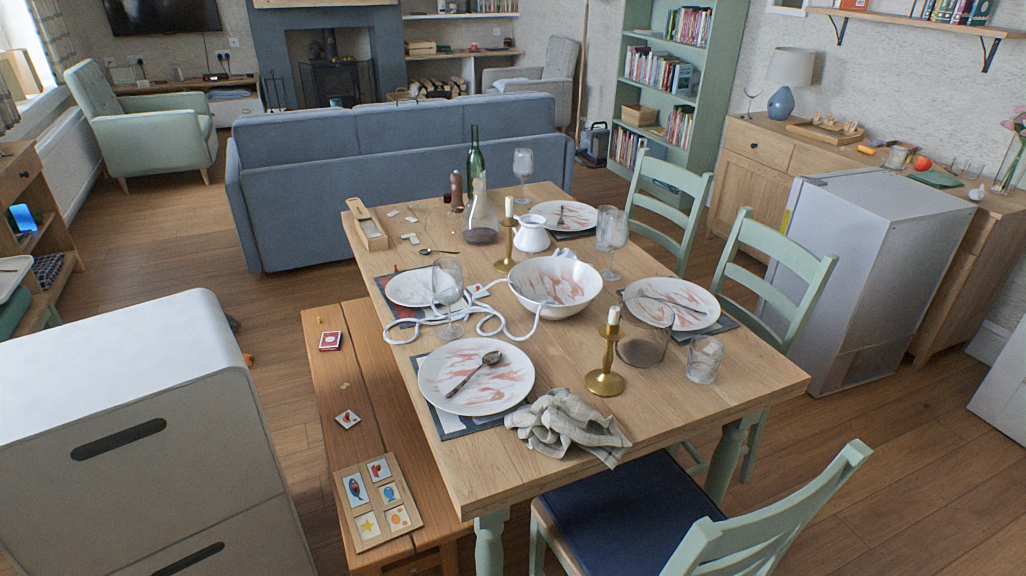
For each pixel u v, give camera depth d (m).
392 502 1.316
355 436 1.504
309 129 2.817
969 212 1.985
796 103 3.215
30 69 3.557
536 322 1.342
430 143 3.129
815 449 2.072
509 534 1.751
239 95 5.441
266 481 1.303
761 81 3.413
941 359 2.552
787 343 1.588
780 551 1.090
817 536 1.755
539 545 1.386
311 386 2.327
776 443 2.096
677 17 3.652
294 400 2.253
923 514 1.826
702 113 3.632
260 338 2.605
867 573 1.646
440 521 1.284
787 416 2.221
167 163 4.041
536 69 5.603
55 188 3.248
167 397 1.062
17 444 0.934
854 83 2.863
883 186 2.128
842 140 2.705
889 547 1.721
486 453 1.079
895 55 2.640
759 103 3.464
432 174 3.093
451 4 5.940
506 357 1.310
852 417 2.219
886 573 1.646
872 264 1.935
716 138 3.794
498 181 3.291
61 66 3.793
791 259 1.594
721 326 1.453
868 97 2.810
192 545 1.256
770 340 1.670
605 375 1.235
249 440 1.222
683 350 1.370
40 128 3.518
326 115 2.843
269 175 2.730
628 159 4.469
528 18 6.115
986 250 2.131
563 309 1.370
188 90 5.391
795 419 2.207
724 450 1.469
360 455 1.448
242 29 5.439
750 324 1.756
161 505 1.160
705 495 1.318
